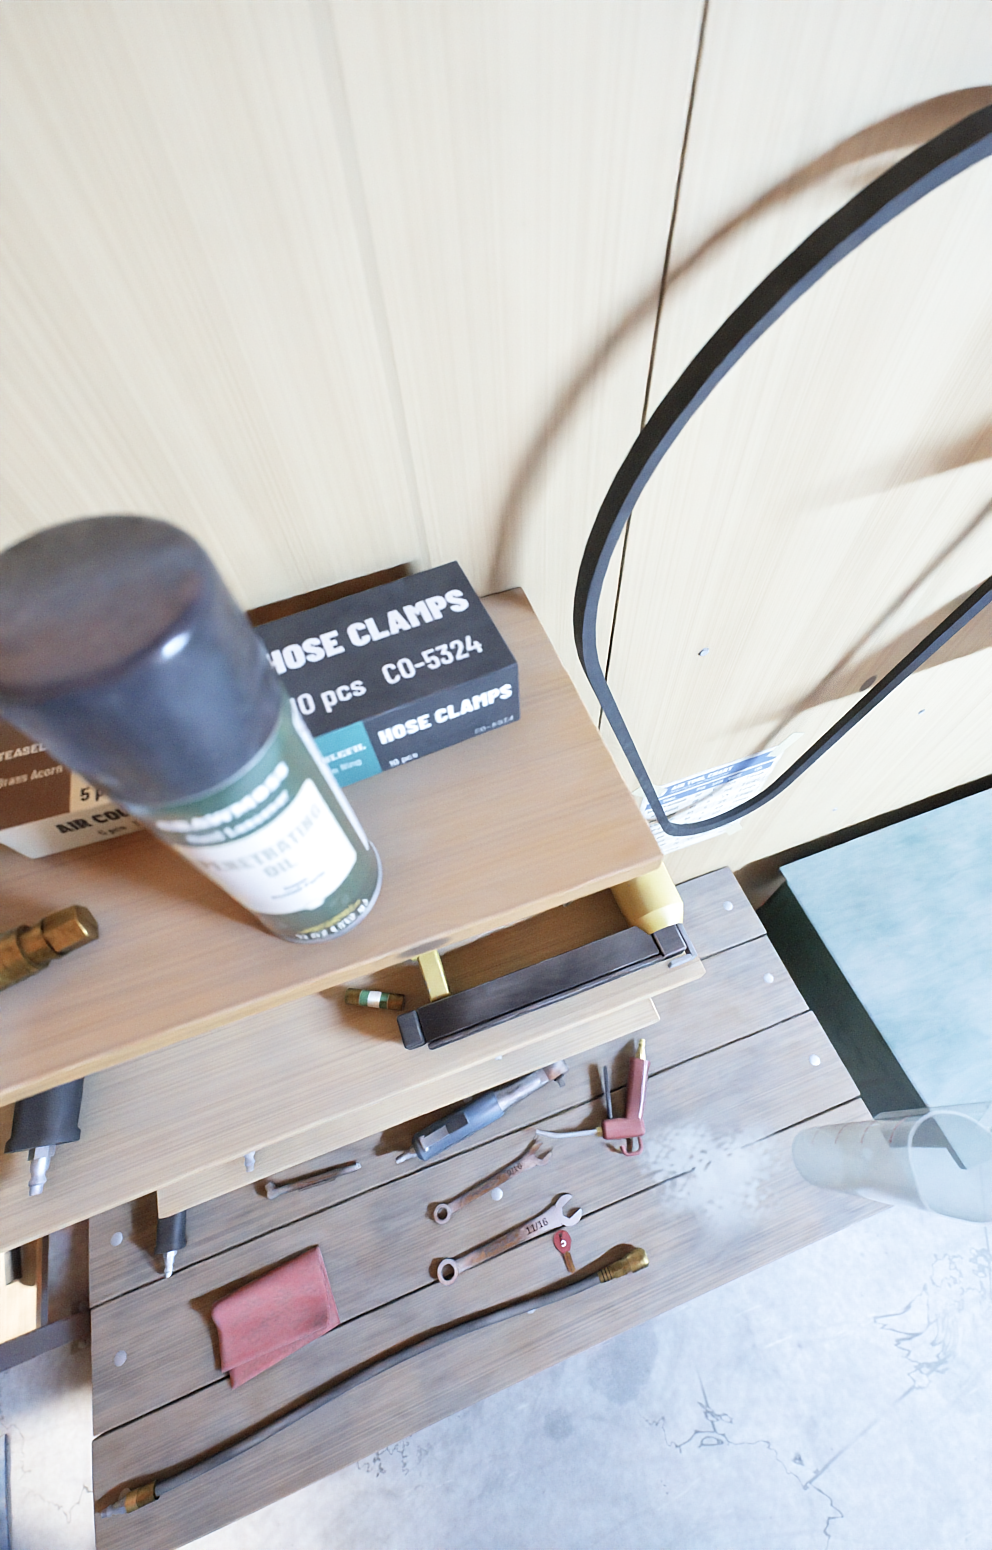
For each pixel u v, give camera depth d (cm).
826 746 74.9
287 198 23.4
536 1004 54.0
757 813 102.1
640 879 56.5
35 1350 143.2
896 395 40.8
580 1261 92.5
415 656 33.7
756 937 115.2
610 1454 147.8
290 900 26.6
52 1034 29.8
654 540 44.0
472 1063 54.5
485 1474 146.9
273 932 31.5
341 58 21.2
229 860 22.5
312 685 33.0
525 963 58.4
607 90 24.1
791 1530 141.3
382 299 26.9
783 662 64.4
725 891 119.1
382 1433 84.5
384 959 31.4
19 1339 140.3
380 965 32.0
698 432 37.9
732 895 118.7
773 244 30.6
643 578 46.9
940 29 26.1
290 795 21.9
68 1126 50.9
